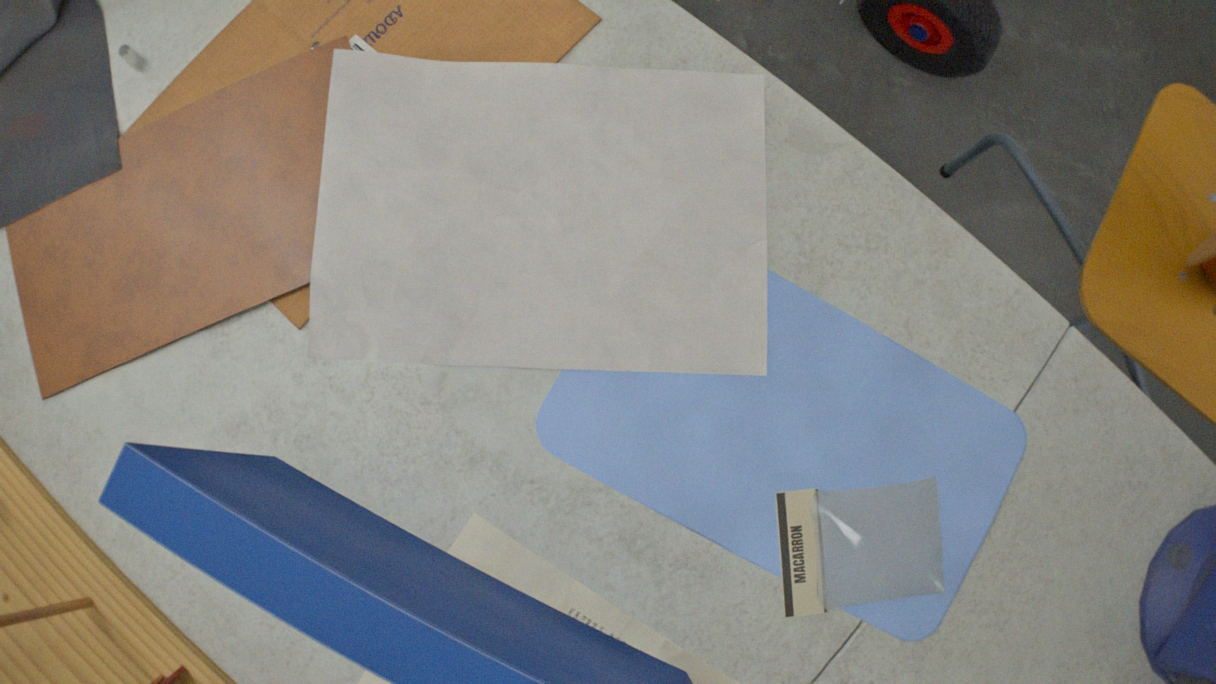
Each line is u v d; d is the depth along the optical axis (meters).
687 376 0.604
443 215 0.611
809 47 1.608
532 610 0.530
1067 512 0.598
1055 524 0.596
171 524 0.372
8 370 0.597
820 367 0.606
